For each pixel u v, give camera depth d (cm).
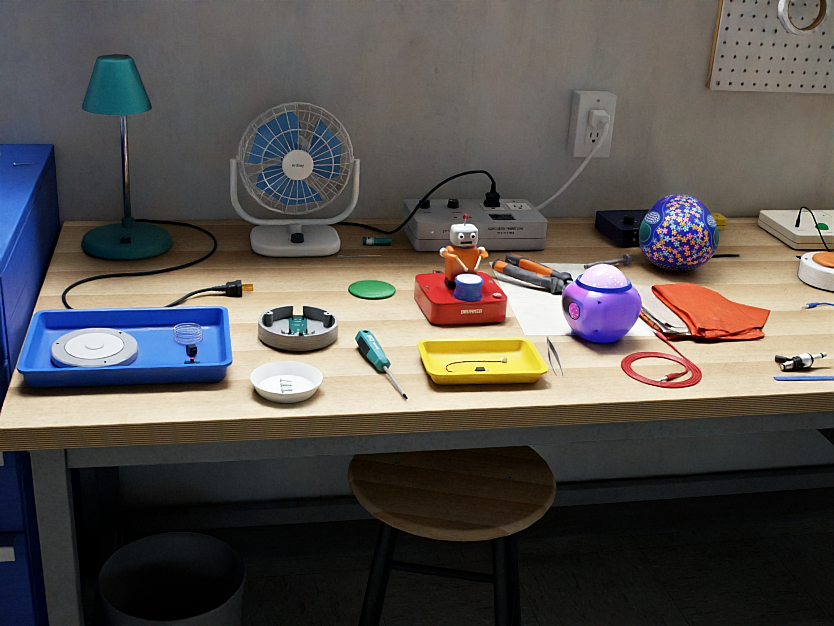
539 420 132.5
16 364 133.6
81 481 206.9
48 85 176.2
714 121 203.1
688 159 205.2
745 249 193.3
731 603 218.0
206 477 212.1
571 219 203.7
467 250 154.4
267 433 125.6
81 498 207.8
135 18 174.7
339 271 170.6
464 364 140.7
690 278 177.3
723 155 206.4
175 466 209.7
